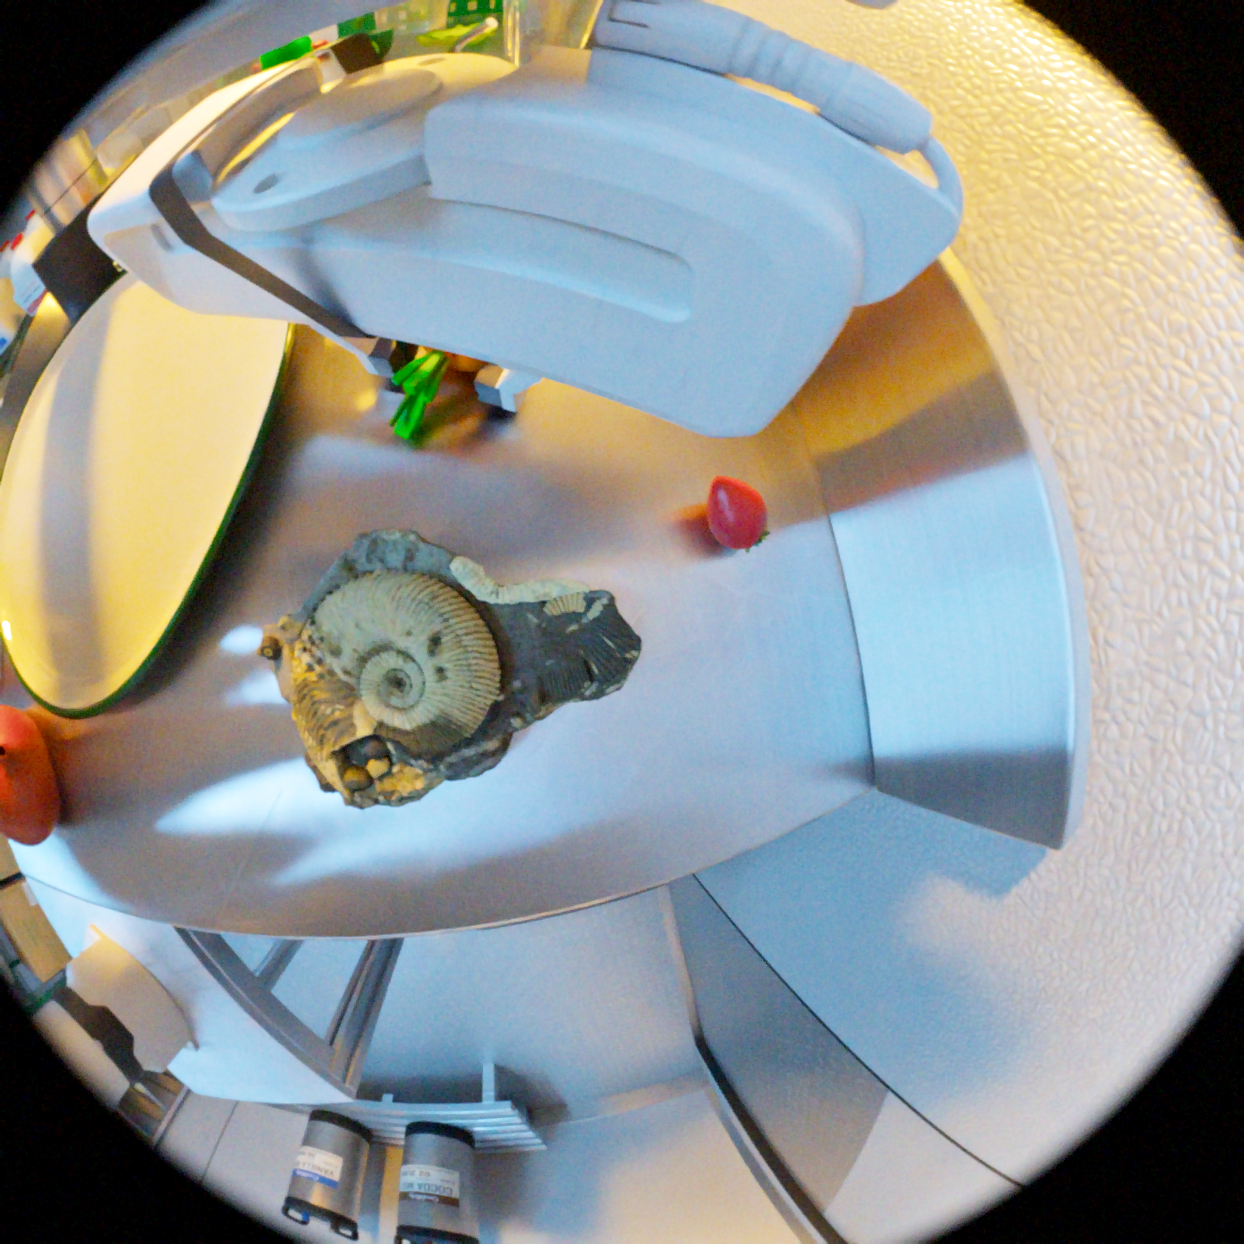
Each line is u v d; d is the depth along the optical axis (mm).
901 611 144
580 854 141
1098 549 80
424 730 116
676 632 157
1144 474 58
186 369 115
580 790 144
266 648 110
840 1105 233
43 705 74
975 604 110
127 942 139
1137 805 59
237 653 122
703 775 153
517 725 130
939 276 86
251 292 73
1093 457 75
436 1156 400
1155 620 60
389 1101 564
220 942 211
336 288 72
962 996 117
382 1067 719
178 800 107
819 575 172
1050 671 84
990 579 103
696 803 152
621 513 157
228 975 189
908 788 147
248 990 196
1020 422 81
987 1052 81
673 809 150
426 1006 808
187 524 114
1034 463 80
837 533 172
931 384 107
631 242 53
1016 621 95
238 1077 133
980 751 111
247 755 119
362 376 142
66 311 81
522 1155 556
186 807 108
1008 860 115
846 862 236
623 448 160
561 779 143
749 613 164
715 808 153
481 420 150
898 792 153
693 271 53
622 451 160
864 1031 194
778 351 64
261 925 108
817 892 272
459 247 61
